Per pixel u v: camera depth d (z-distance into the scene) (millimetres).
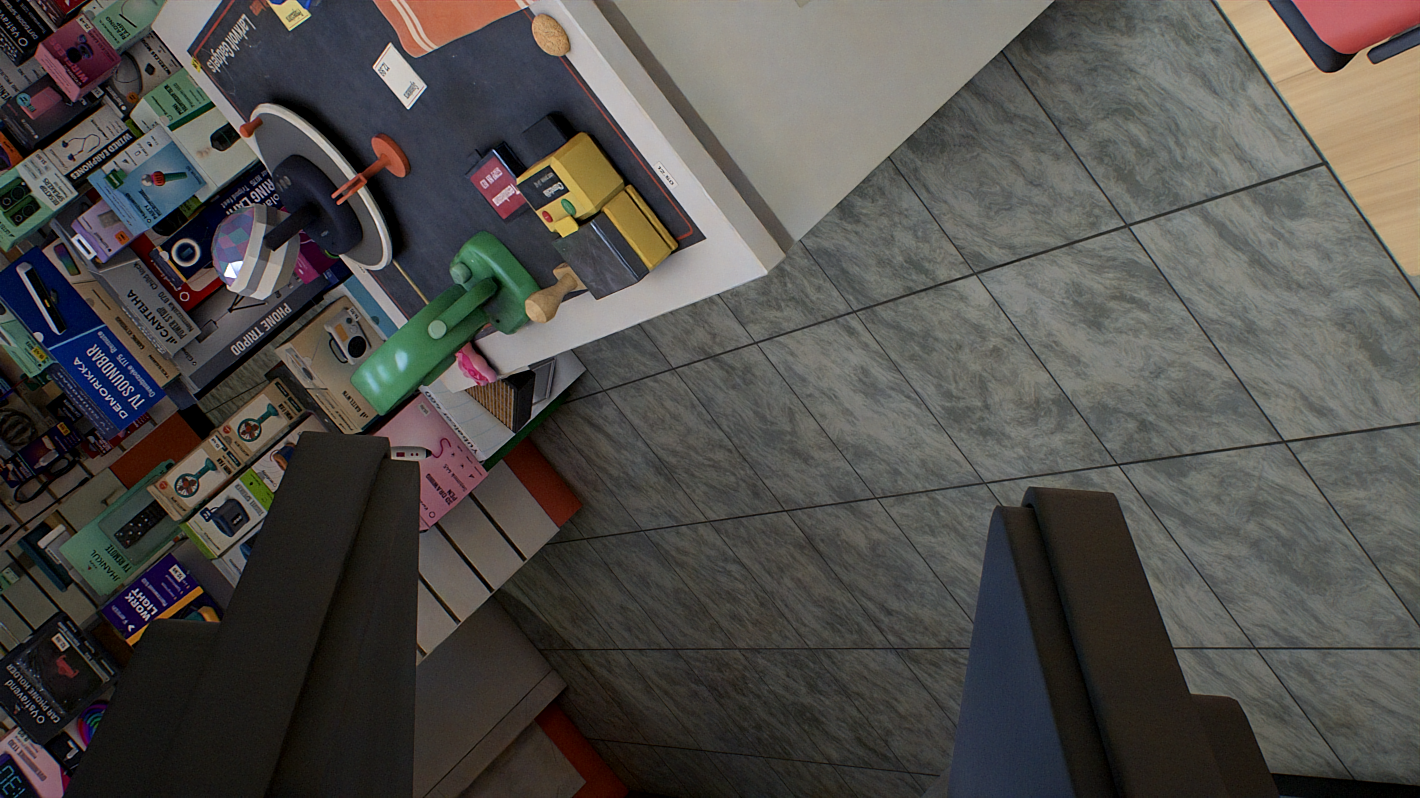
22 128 3384
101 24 3364
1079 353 2651
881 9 1853
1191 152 2234
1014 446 2929
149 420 5119
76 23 3355
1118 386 2637
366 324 3747
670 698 4904
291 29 2135
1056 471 2892
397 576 117
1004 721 116
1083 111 2319
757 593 4036
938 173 2607
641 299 1963
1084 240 2480
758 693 4425
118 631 3852
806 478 3510
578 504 4422
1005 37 1909
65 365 3587
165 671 112
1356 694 2724
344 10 2010
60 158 3446
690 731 4965
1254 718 2959
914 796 4160
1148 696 103
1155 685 104
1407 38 517
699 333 3431
